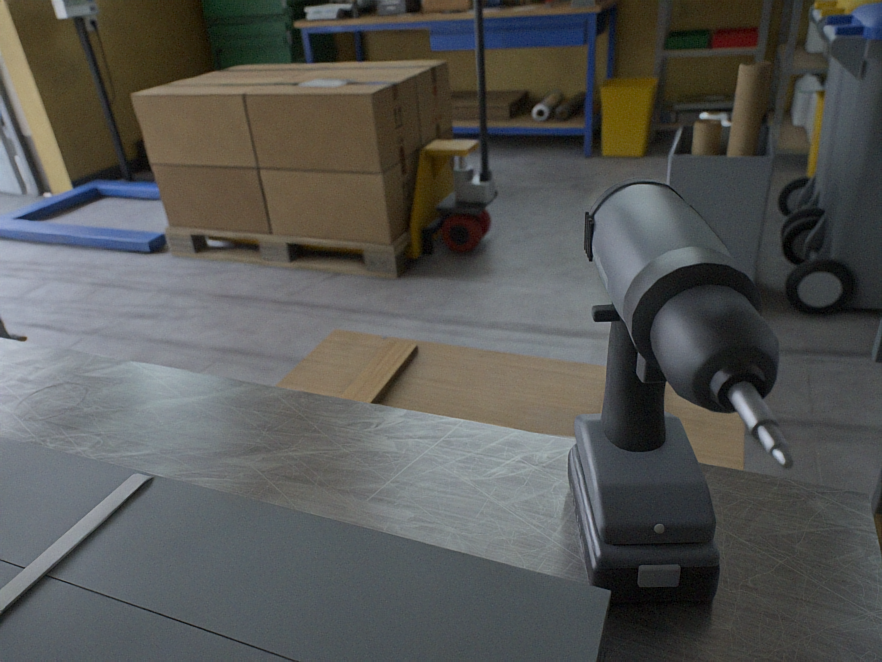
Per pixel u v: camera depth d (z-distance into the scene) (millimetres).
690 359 262
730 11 4188
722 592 417
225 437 596
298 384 1429
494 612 309
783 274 2564
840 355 2058
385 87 2552
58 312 2767
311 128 2627
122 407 651
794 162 3760
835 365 2013
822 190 2603
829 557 435
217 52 4905
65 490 408
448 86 3115
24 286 3038
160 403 652
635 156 4093
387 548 348
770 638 388
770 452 225
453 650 294
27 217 3802
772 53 4211
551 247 2971
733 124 2076
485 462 539
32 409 660
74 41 4154
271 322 2543
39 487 412
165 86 3008
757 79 1977
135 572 347
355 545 351
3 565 359
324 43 5097
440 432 578
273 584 333
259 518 374
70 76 4155
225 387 668
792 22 3337
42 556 360
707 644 388
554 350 2209
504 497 503
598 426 448
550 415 1266
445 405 1320
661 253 311
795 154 3889
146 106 2877
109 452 590
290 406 630
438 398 1343
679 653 384
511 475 524
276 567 342
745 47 3933
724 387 253
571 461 488
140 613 324
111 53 4405
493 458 543
